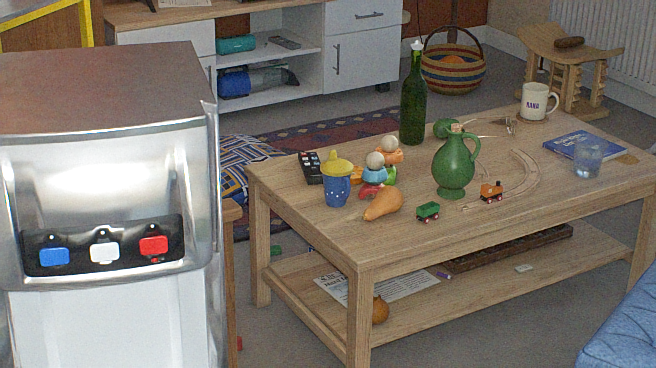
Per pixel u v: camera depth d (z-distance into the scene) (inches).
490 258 102.35
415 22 182.83
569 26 166.88
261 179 94.83
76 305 55.22
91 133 45.55
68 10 127.85
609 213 126.39
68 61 54.61
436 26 186.01
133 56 55.61
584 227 110.59
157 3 144.62
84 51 56.31
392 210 87.78
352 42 156.63
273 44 156.01
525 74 176.61
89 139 45.66
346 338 89.69
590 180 96.08
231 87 151.72
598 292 108.53
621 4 154.95
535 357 97.06
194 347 57.36
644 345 73.21
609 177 96.82
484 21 192.17
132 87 50.90
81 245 48.11
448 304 95.31
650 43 151.38
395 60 163.00
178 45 57.65
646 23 151.32
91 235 47.99
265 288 103.52
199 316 55.85
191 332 56.98
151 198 48.11
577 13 164.18
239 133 148.51
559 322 102.89
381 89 165.73
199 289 54.88
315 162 96.78
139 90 50.51
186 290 55.75
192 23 139.80
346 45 156.24
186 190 48.73
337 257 85.37
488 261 102.44
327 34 153.35
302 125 150.94
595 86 156.62
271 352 97.01
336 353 90.03
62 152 45.62
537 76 175.74
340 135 147.99
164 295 56.53
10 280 48.42
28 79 51.77
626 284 110.20
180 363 58.87
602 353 72.62
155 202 48.30
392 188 87.72
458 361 96.23
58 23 127.84
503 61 183.23
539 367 95.54
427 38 167.03
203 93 50.27
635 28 153.44
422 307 94.73
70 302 55.02
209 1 145.77
